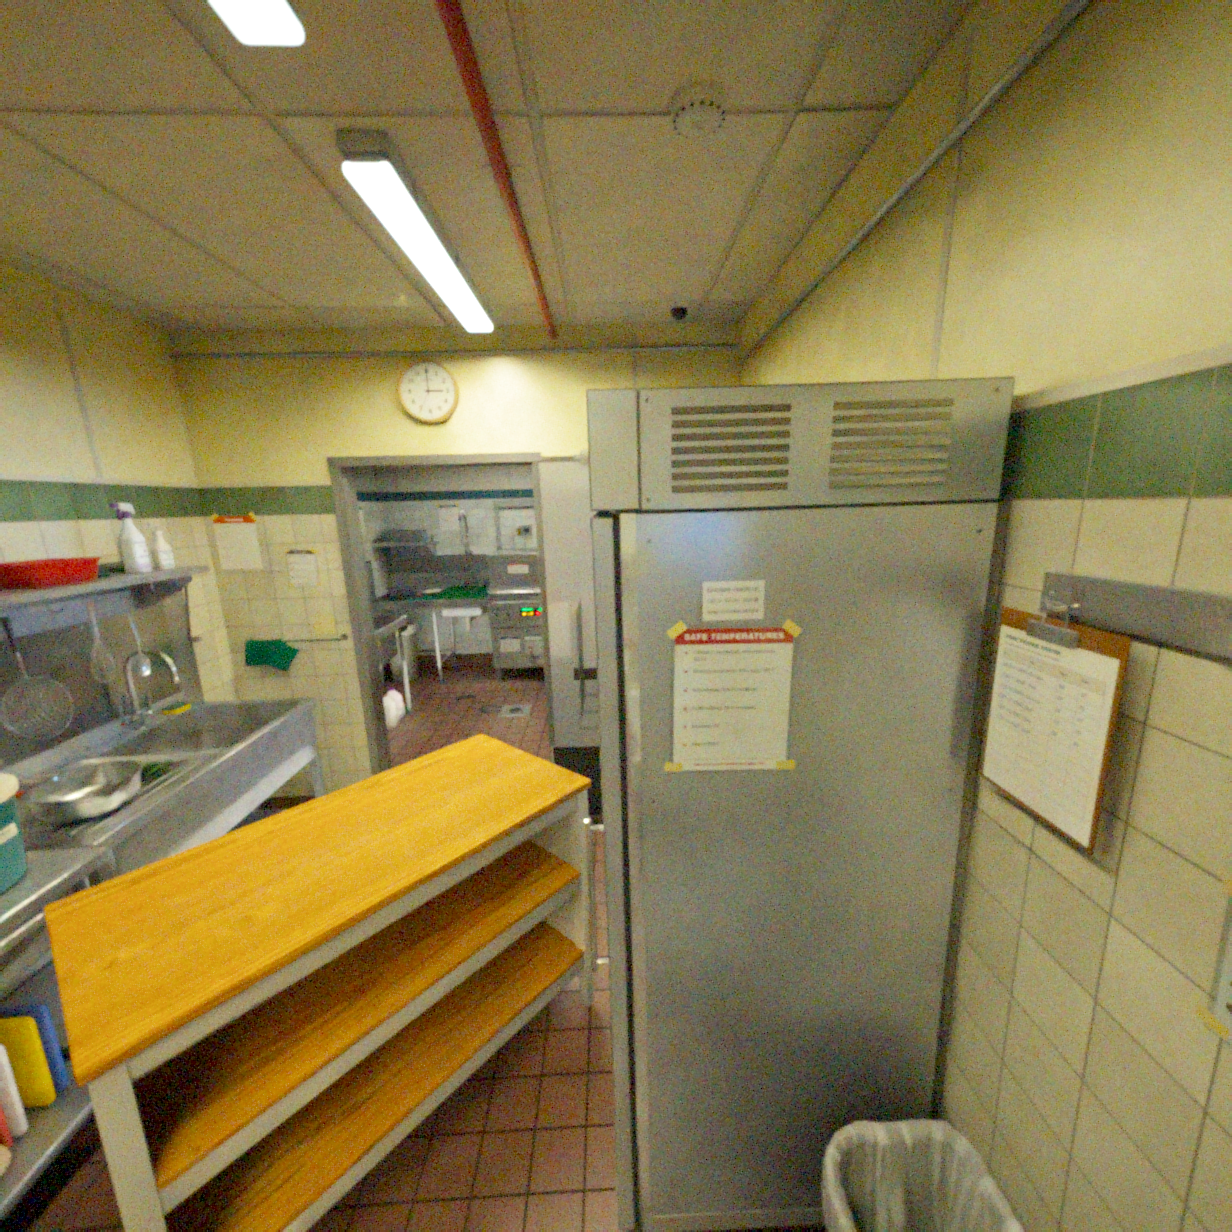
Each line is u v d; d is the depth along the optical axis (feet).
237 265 6.681
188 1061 4.226
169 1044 3.429
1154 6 2.382
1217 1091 2.261
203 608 9.504
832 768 3.454
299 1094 4.081
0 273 6.600
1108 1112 2.757
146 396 8.522
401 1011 4.646
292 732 8.398
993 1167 3.627
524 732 14.657
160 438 8.747
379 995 4.707
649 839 3.529
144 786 6.312
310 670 10.238
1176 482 2.307
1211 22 2.172
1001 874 3.410
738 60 3.782
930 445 3.034
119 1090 3.259
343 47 3.605
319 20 3.413
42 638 6.863
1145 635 2.386
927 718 3.397
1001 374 3.269
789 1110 4.034
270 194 5.218
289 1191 4.297
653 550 3.126
